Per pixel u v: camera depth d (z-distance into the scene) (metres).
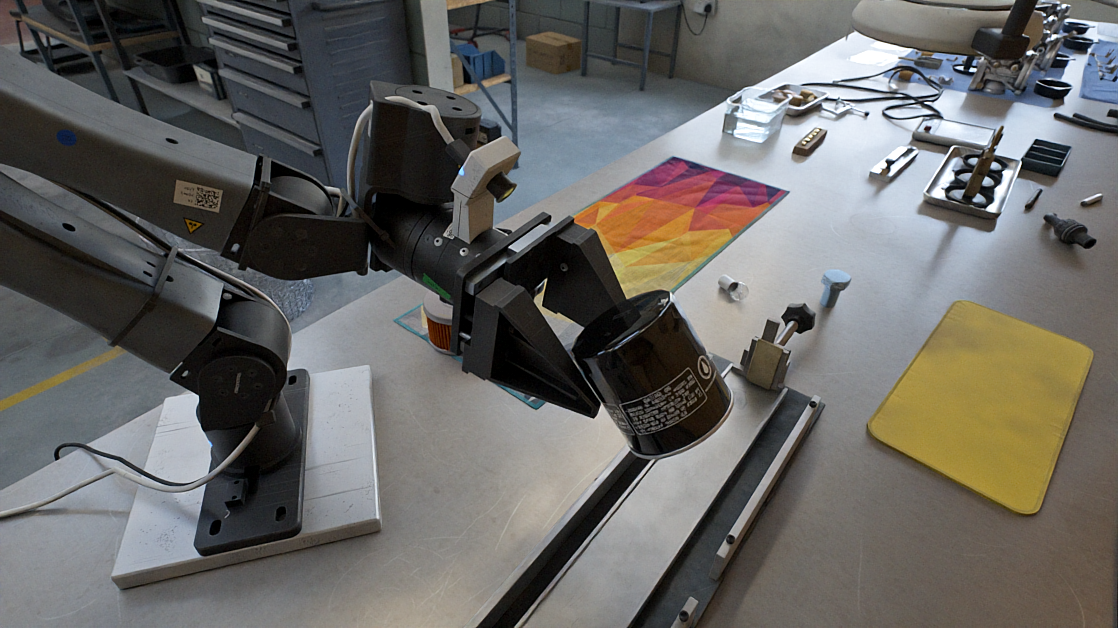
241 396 0.447
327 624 0.436
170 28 3.602
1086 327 0.726
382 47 2.295
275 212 0.382
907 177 1.051
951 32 0.622
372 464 0.526
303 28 2.036
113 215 0.408
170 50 3.444
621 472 0.526
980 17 0.615
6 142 0.315
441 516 0.507
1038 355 0.679
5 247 0.344
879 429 0.588
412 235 0.417
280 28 2.088
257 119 2.521
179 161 0.352
